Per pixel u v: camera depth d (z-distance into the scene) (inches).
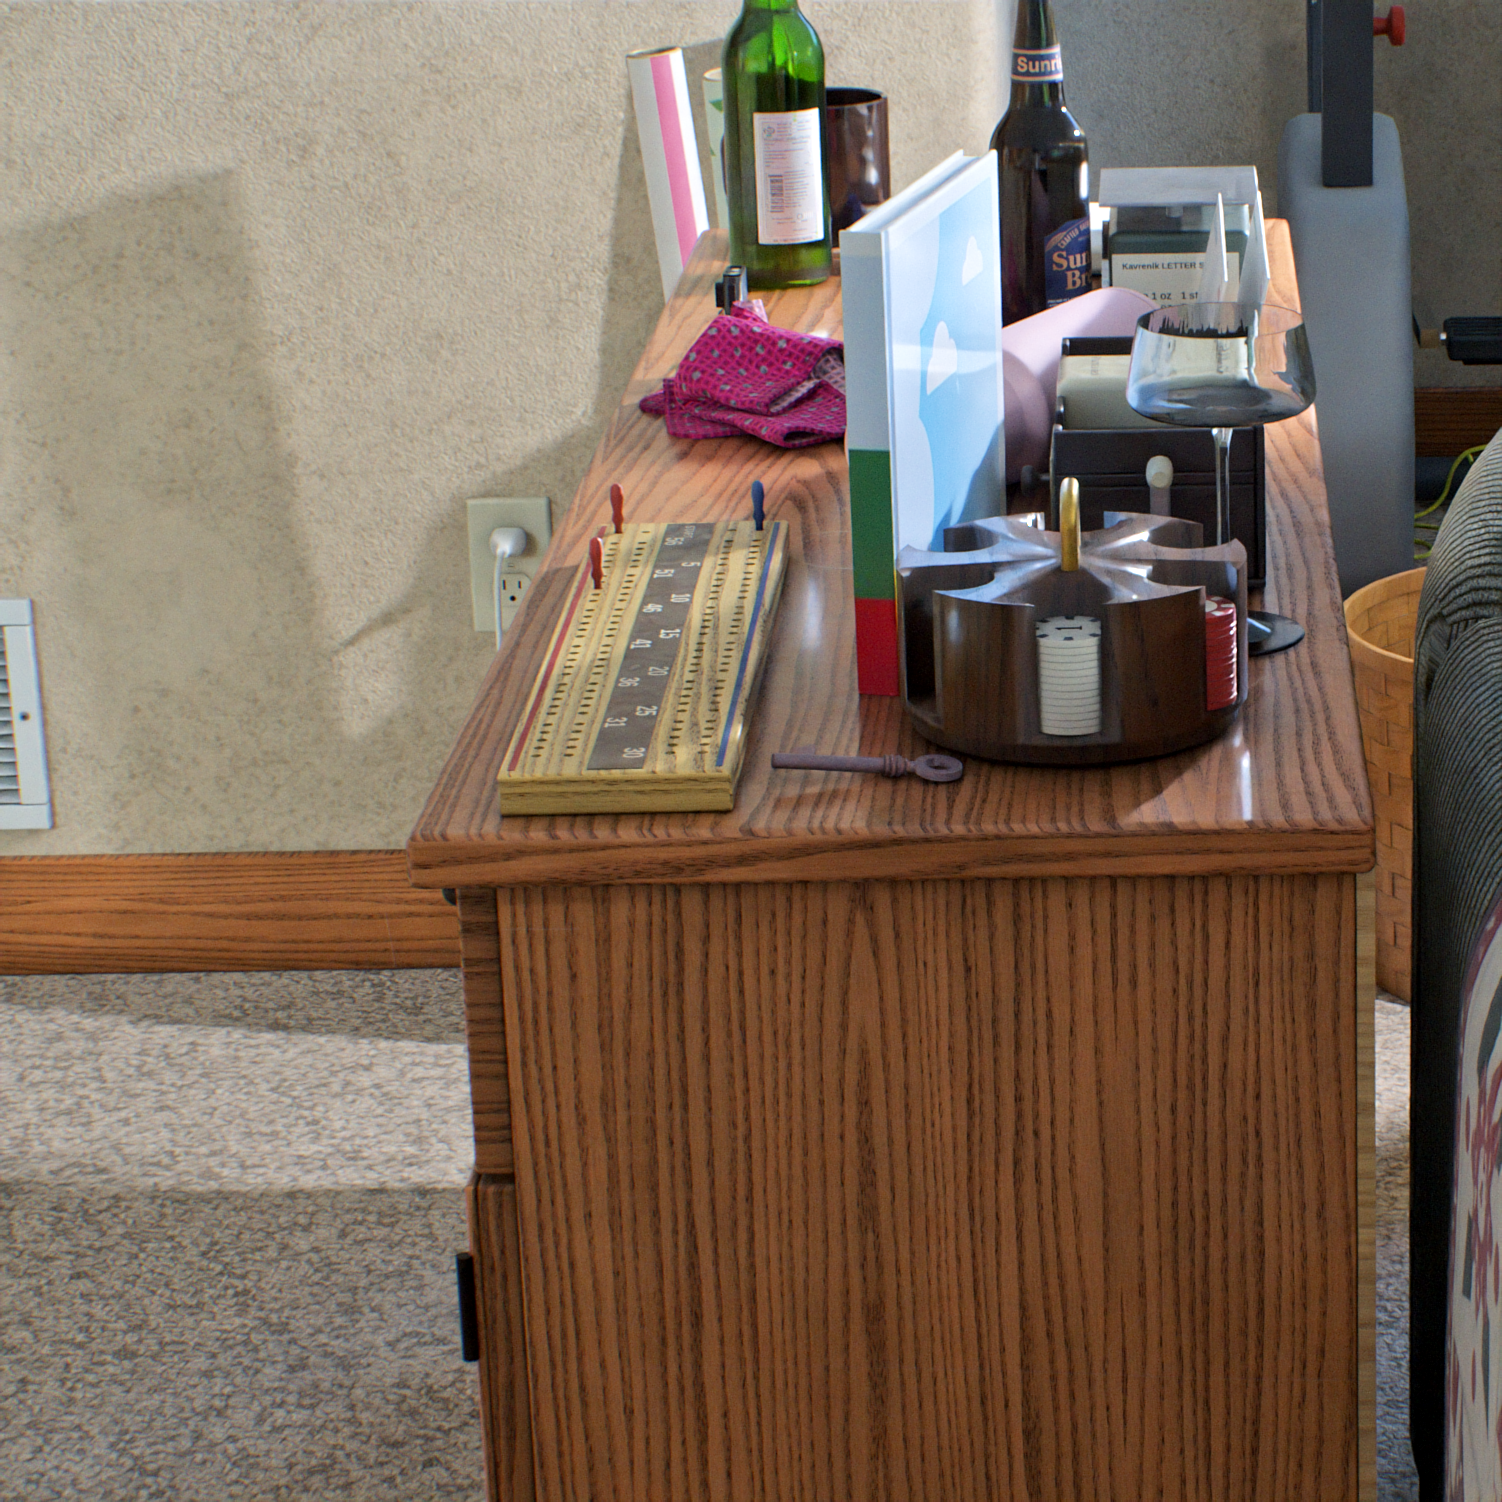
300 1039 141.97
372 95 139.46
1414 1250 98.68
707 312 112.12
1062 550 77.52
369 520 143.62
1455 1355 75.74
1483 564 94.14
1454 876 80.81
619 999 75.29
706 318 111.46
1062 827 73.96
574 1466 77.94
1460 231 204.56
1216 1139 76.09
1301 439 98.62
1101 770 76.63
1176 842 73.96
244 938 147.38
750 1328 77.14
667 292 134.84
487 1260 77.34
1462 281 205.26
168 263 141.06
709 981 75.20
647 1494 78.11
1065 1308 77.04
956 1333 77.18
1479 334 174.97
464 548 143.91
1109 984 75.23
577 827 74.22
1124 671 76.02
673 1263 76.77
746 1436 77.77
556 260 141.06
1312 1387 77.51
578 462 143.06
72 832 146.82
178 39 138.91
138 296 141.38
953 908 74.81
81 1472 113.67
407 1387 118.01
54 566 144.07
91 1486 112.93
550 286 141.31
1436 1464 88.18
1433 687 90.05
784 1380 77.45
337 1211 129.04
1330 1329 77.17
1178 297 103.94
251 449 142.90
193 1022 143.54
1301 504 93.30
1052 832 73.93
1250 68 202.26
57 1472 113.69
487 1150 76.72
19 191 140.35
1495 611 93.16
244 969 147.72
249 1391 117.94
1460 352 174.86
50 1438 115.52
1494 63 202.22
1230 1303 77.02
